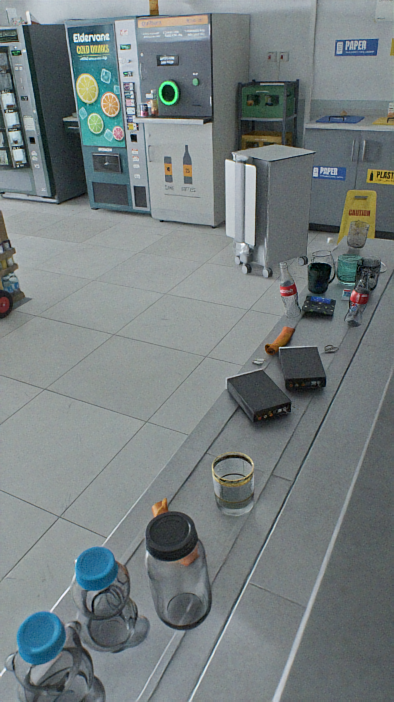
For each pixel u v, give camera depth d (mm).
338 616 282
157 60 4424
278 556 827
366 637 271
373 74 4483
